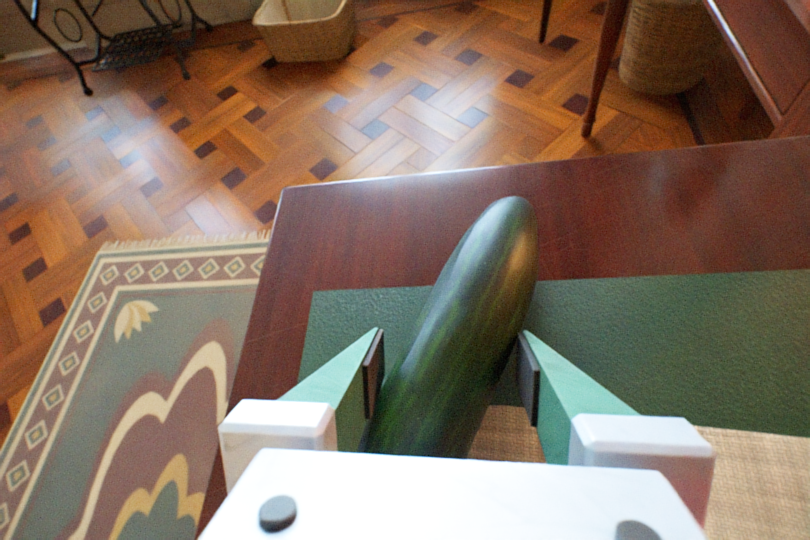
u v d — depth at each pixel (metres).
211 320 1.143
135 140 1.663
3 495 1.005
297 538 0.061
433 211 0.229
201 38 1.982
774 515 0.135
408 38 1.646
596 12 1.498
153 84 1.855
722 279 0.179
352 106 1.501
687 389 0.161
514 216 0.172
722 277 0.179
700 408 0.157
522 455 0.158
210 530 0.063
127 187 1.521
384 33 1.697
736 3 0.484
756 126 1.121
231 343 1.094
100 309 1.242
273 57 1.772
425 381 0.139
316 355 0.198
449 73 1.488
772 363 0.159
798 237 0.182
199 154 1.536
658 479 0.071
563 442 0.100
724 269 0.182
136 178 1.538
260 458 0.079
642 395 0.163
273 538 0.061
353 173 1.330
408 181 0.244
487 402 0.147
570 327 0.181
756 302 0.172
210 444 0.968
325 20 1.520
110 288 1.277
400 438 0.133
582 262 0.196
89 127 1.779
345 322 0.204
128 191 1.509
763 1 0.440
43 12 2.098
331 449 0.095
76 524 0.936
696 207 0.199
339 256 0.226
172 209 1.413
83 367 1.148
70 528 0.934
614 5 0.900
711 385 0.160
